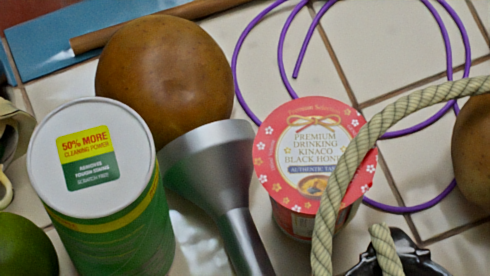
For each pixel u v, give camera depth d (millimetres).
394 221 885
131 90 851
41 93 926
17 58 936
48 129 728
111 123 729
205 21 942
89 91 926
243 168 853
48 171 719
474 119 842
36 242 826
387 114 786
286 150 789
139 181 716
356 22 938
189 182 849
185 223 889
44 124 729
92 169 718
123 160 720
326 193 768
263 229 886
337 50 931
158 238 801
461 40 930
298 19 940
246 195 856
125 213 718
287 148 790
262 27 939
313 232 767
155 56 855
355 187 780
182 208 893
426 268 777
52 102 924
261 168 786
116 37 873
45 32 943
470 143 838
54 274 835
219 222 851
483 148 833
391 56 928
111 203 711
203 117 856
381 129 782
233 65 925
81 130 727
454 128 857
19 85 931
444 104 914
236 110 917
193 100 853
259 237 849
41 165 720
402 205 891
